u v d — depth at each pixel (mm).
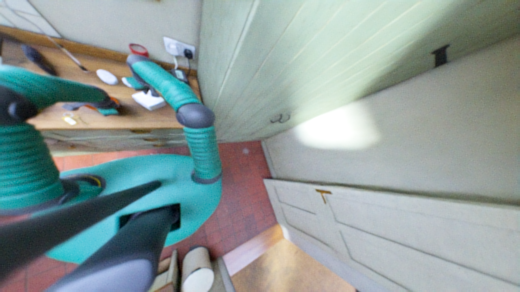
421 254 639
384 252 784
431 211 581
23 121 182
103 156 1130
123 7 476
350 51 397
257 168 1915
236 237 1475
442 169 646
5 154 184
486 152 544
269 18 261
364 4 266
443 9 309
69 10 459
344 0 252
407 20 322
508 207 443
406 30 355
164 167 505
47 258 850
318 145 1222
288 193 1467
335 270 1160
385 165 831
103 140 765
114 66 657
